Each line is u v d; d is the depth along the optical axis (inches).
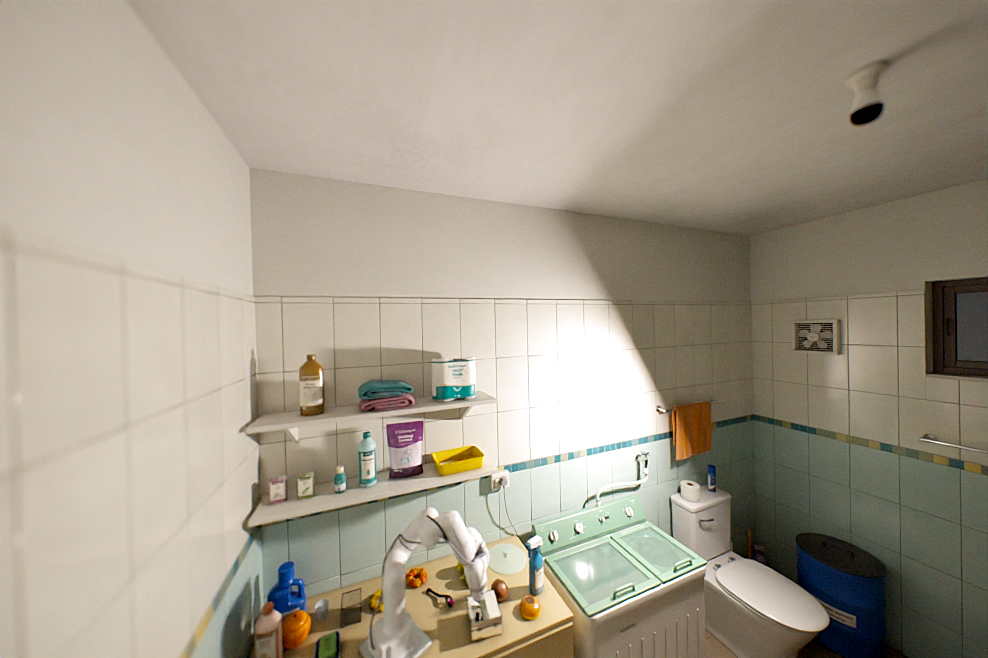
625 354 79.95
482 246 65.93
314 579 53.90
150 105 27.58
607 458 77.72
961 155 52.38
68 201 19.72
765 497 97.09
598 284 77.27
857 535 78.82
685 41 29.80
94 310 20.94
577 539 67.51
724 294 95.07
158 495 26.72
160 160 28.74
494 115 39.66
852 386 79.00
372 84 34.15
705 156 50.77
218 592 36.51
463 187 60.03
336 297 55.61
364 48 29.74
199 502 33.00
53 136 18.87
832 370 82.35
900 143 48.30
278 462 51.99
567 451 73.30
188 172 33.26
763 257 96.37
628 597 53.70
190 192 33.55
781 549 93.59
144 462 25.19
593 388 76.15
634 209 73.88
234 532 41.11
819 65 33.01
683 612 58.68
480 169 53.27
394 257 59.30
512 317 68.08
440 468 55.11
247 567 45.03
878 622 69.74
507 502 67.53
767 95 37.26
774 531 95.12
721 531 82.96
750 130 44.08
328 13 26.37
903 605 72.24
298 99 36.12
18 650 15.99
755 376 98.81
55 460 18.09
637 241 82.06
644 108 39.02
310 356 49.70
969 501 63.90
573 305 74.03
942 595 67.22
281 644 42.80
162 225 28.78
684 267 88.62
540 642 46.49
